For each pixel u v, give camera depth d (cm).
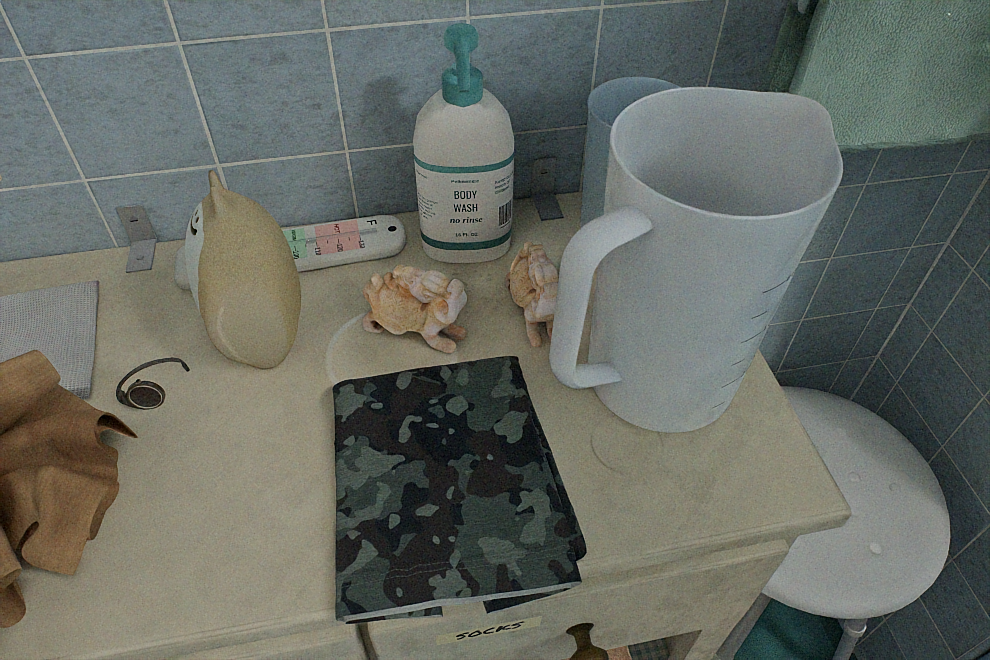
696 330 43.2
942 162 78.8
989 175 81.6
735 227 36.8
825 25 53.9
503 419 51.5
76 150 58.3
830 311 95.1
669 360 45.7
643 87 61.1
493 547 45.5
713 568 51.0
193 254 48.8
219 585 44.4
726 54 63.6
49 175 59.4
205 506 48.0
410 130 63.1
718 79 65.4
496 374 54.3
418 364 56.3
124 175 60.8
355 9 54.5
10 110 54.8
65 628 42.5
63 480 46.7
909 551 84.1
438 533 45.6
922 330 95.7
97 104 55.9
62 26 51.2
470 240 61.7
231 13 52.9
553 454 50.9
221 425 52.3
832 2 52.7
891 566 82.8
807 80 57.0
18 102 54.5
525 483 48.0
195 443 51.3
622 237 38.1
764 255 38.5
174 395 54.1
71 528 45.3
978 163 80.0
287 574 44.9
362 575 44.0
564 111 64.7
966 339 88.4
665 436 52.0
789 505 48.4
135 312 59.8
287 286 51.4
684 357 45.2
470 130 54.4
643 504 48.4
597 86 59.6
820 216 38.8
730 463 50.5
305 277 62.7
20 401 47.9
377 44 56.9
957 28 57.1
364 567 44.4
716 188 49.4
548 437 51.9
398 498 47.3
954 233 87.9
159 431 51.9
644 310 43.8
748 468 50.3
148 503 48.1
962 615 95.4
